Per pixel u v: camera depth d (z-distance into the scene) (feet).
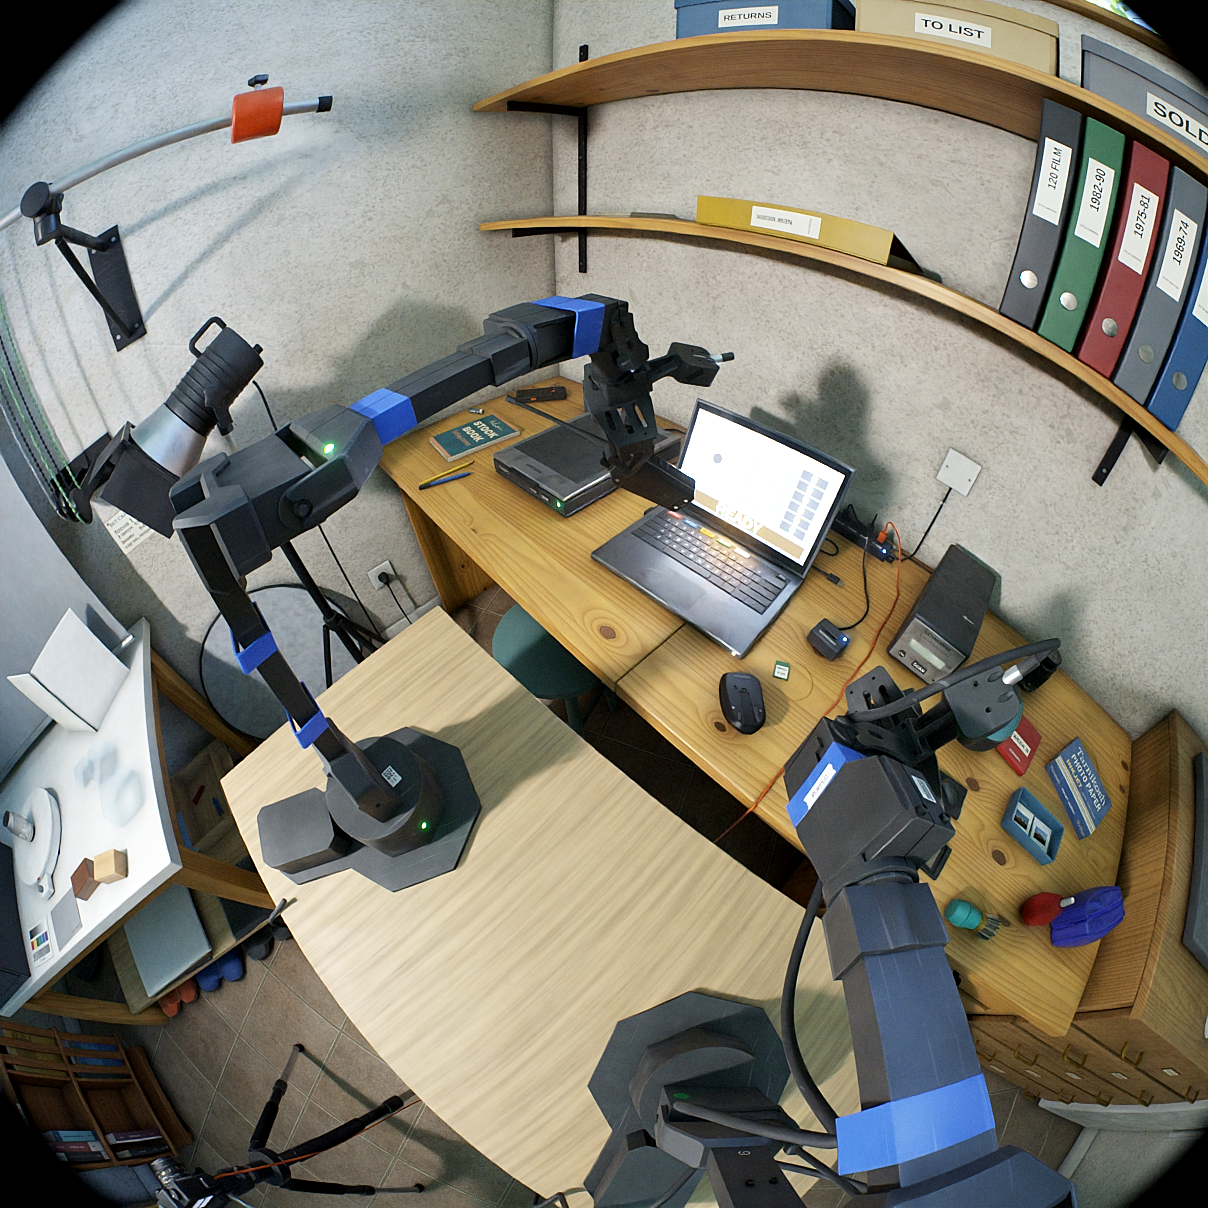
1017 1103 1.263
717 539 2.750
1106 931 0.855
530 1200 1.373
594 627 2.363
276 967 2.560
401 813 1.326
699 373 1.355
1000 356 1.659
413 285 2.893
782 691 2.128
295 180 1.594
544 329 0.977
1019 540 2.129
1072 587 1.921
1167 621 1.352
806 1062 0.949
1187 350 0.463
